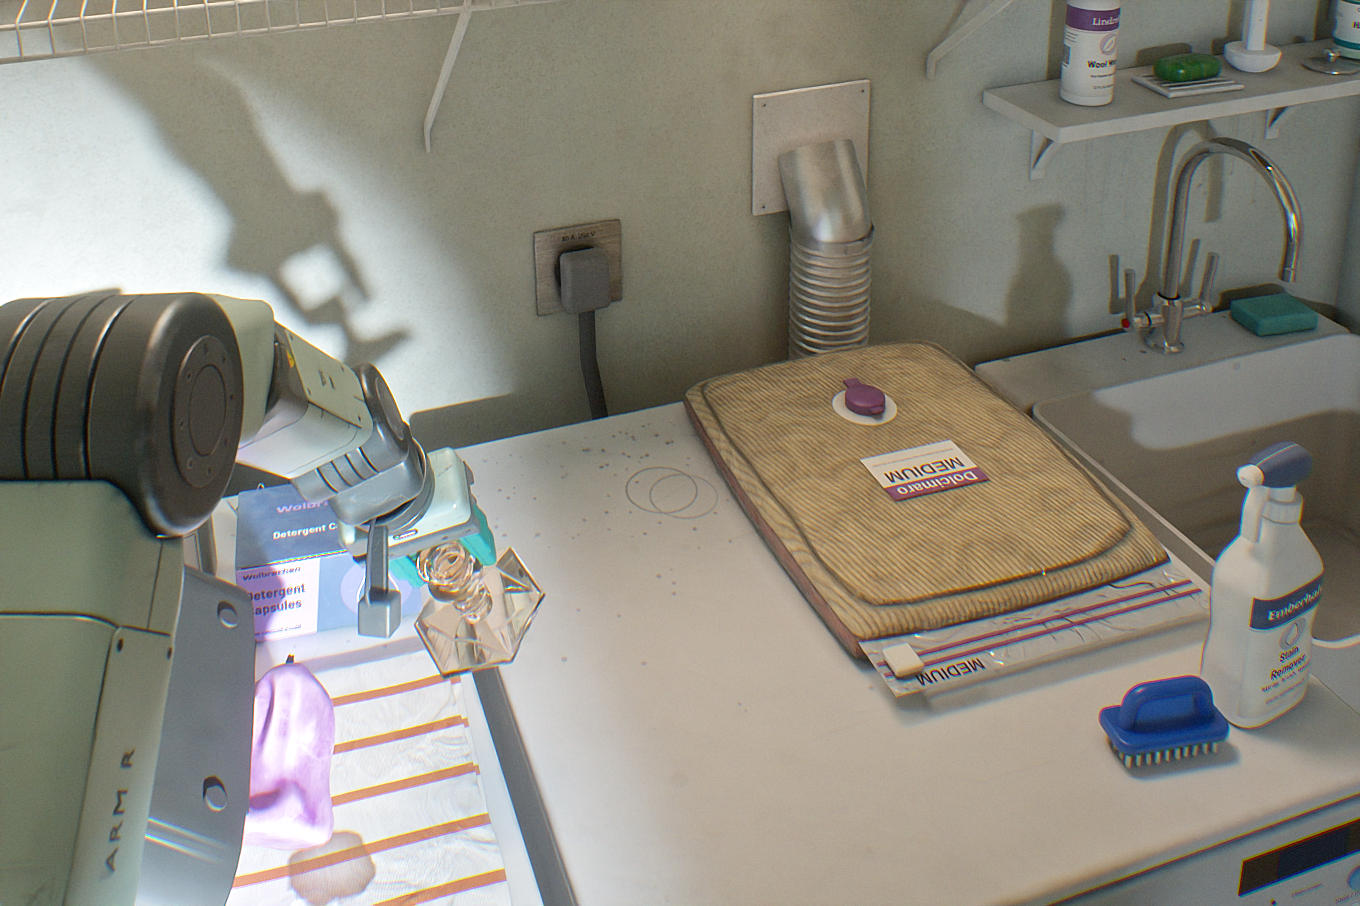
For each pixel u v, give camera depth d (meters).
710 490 1.356
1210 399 1.780
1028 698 1.071
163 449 0.486
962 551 1.173
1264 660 1.014
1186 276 1.897
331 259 1.483
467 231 1.526
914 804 0.976
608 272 1.546
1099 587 1.157
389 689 1.102
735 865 0.933
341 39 1.420
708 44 1.559
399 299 1.522
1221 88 1.649
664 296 1.632
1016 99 1.655
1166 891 0.945
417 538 0.901
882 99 1.656
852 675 1.102
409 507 0.857
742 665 1.118
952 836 0.949
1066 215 1.798
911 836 0.950
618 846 0.951
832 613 1.139
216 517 1.344
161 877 0.782
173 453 0.494
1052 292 1.826
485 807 0.984
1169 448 1.775
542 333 1.592
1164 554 1.187
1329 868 0.999
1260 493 0.993
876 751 1.025
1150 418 1.754
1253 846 0.963
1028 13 1.690
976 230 1.756
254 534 1.188
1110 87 1.615
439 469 0.901
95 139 1.367
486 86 1.486
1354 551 1.825
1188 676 1.008
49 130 1.351
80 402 0.483
